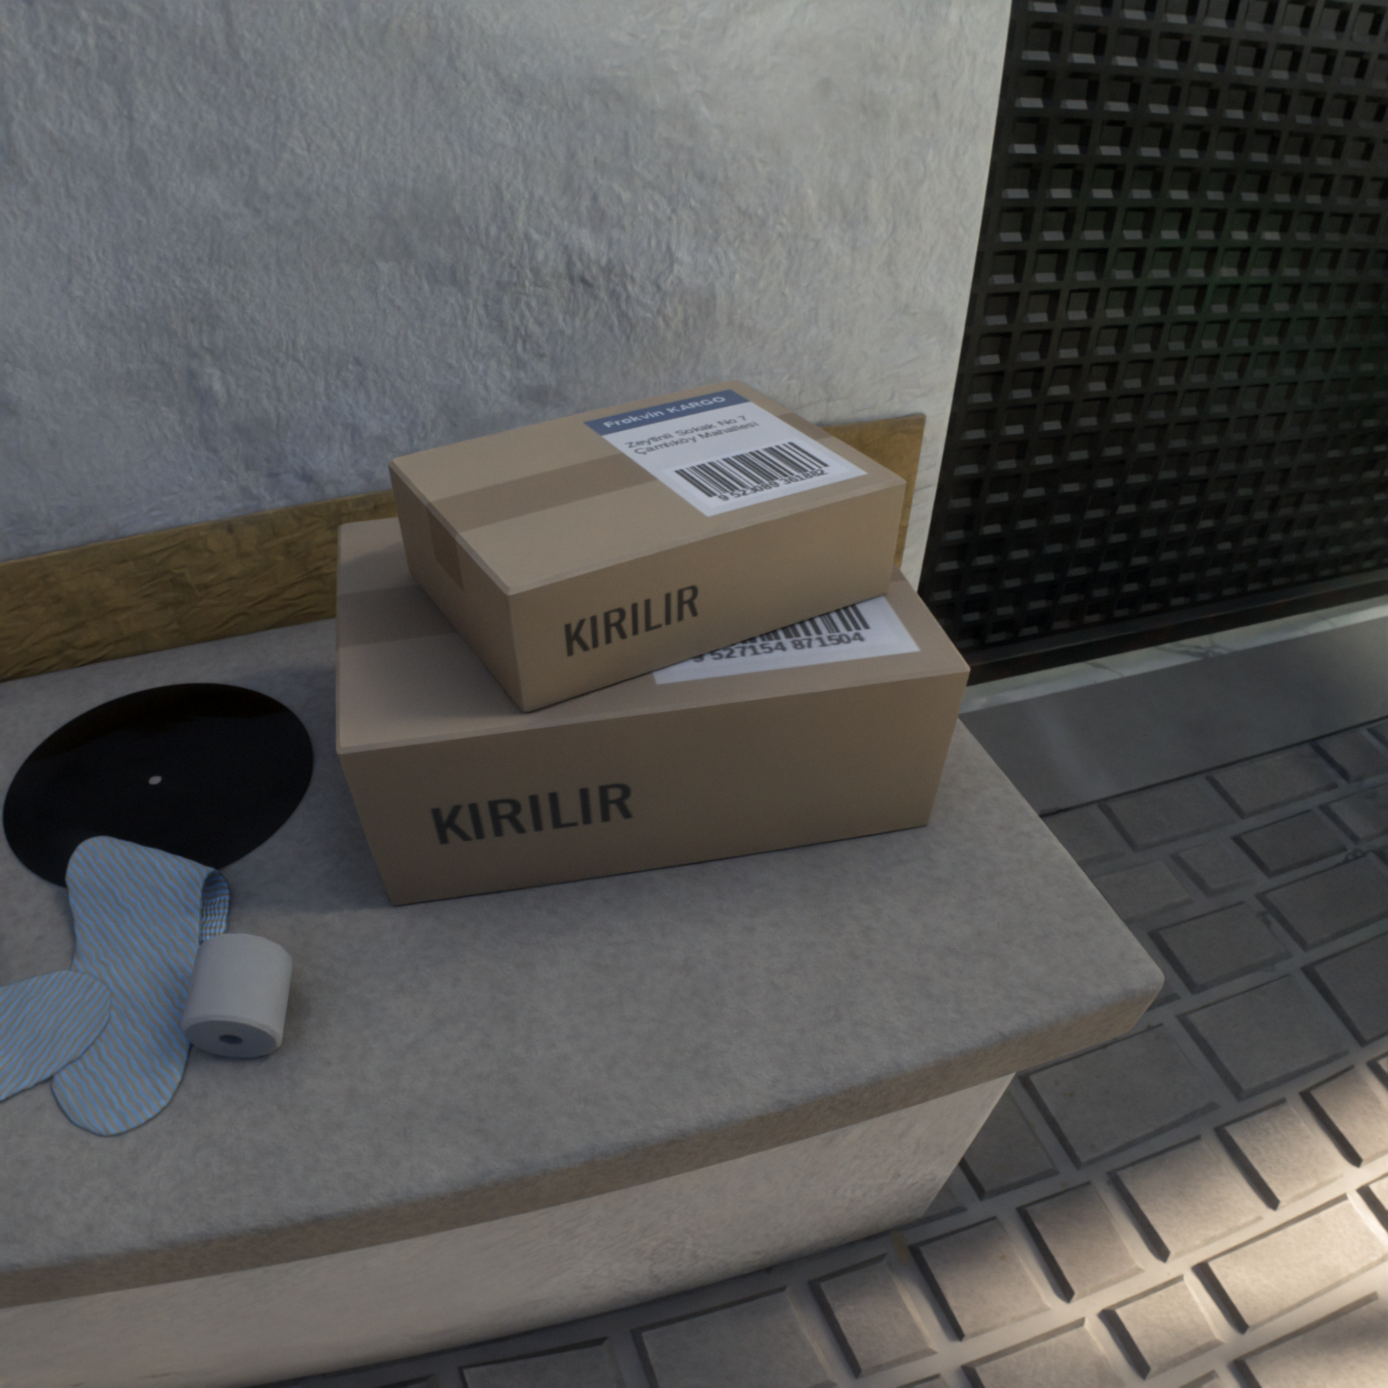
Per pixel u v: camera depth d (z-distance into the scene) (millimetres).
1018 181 844
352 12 448
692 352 646
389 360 590
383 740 434
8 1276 363
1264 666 1356
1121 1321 730
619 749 462
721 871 530
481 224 549
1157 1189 818
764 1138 454
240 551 641
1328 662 1364
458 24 468
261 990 434
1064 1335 724
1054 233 890
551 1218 540
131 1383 608
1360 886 1066
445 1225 429
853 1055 450
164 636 666
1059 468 1092
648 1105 432
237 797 564
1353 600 1409
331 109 480
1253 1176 825
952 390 736
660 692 457
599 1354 723
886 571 499
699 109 536
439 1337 678
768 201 587
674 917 509
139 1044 443
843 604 499
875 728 486
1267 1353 697
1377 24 804
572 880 523
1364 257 1001
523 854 501
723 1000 473
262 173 493
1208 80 807
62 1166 396
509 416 640
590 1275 647
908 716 485
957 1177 845
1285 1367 687
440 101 494
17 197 458
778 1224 676
